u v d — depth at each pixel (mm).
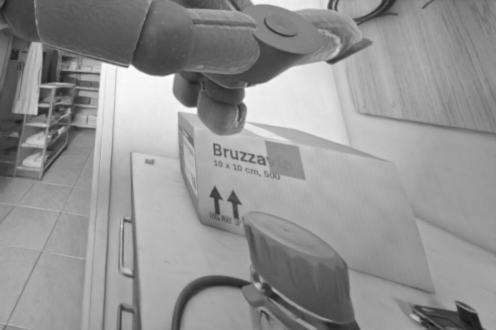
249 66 59
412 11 610
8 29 5412
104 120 849
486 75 502
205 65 60
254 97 821
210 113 95
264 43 56
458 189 550
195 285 301
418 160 610
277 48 55
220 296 301
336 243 394
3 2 61
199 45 56
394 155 654
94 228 774
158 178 590
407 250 381
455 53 541
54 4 56
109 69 895
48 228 1776
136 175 592
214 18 59
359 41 62
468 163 536
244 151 442
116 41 56
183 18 57
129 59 58
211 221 427
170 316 269
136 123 844
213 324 268
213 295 300
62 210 1993
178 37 54
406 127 630
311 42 56
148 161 696
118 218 782
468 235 540
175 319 258
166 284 305
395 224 389
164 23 55
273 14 62
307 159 423
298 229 190
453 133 555
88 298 737
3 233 1711
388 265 381
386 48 656
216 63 59
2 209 1972
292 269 160
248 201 424
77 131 4545
